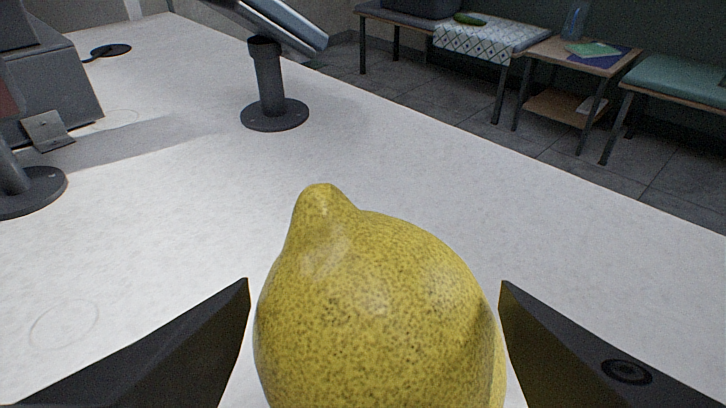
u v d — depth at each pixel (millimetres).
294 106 608
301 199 120
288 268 116
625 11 2216
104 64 752
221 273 372
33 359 309
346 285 105
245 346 316
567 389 88
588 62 2004
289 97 645
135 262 383
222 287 360
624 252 389
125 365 80
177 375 88
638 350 312
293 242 118
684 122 2260
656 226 416
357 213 120
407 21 2562
